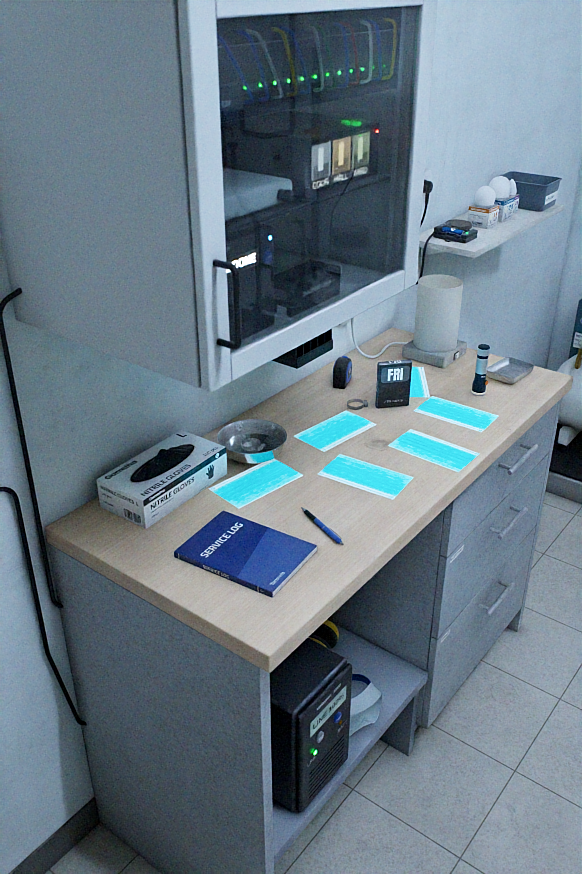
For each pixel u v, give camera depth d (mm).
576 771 2104
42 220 1207
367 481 1679
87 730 1804
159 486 1550
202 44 926
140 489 1541
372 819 1987
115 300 1175
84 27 1001
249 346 1168
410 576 1913
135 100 997
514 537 2201
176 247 1054
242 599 1369
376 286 1398
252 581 1388
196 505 1609
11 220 1256
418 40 1282
